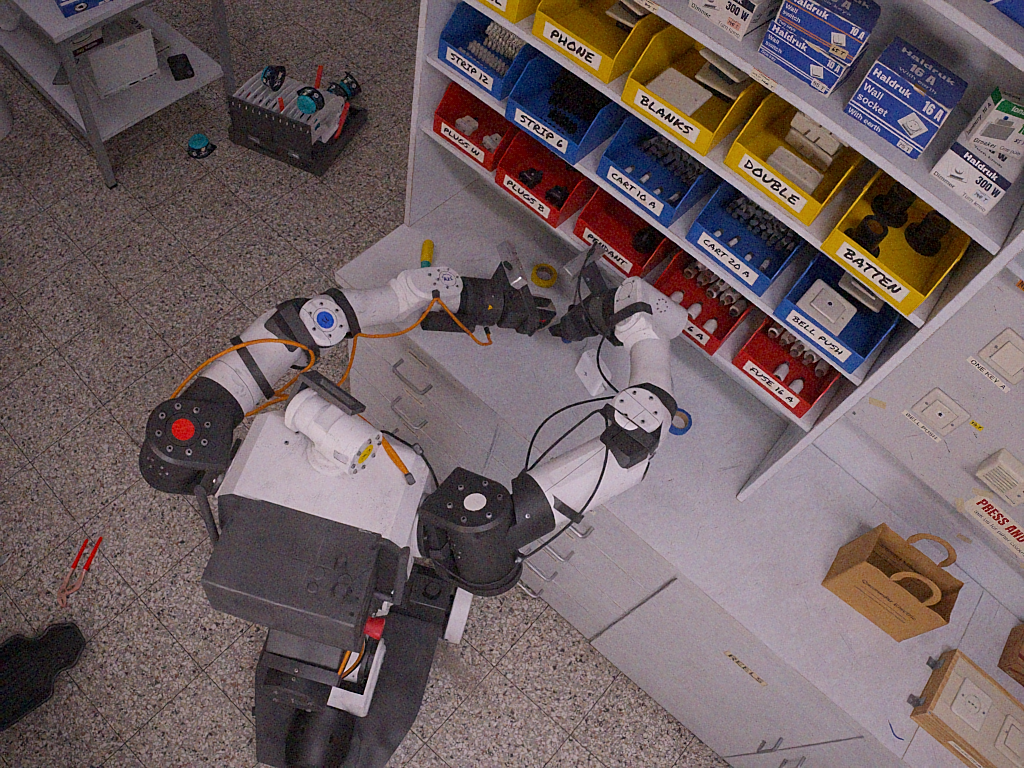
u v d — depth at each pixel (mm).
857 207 1123
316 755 1693
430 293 1288
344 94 3194
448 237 1829
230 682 2055
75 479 2256
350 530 956
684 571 1508
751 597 1503
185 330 2584
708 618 1579
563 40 1165
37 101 3001
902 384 1344
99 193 2812
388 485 1005
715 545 1548
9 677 1926
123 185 2849
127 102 2759
